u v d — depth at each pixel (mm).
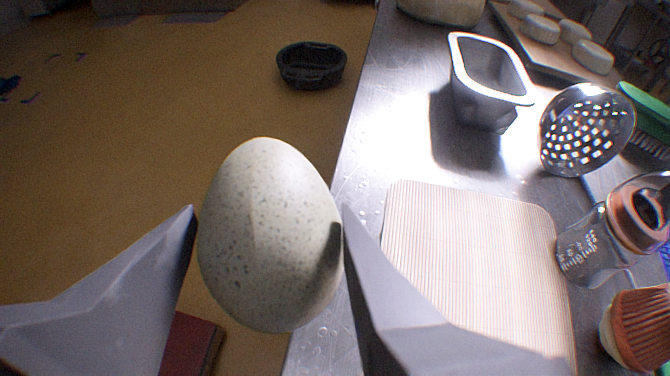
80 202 1255
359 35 2412
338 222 112
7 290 927
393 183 297
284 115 1698
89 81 1929
